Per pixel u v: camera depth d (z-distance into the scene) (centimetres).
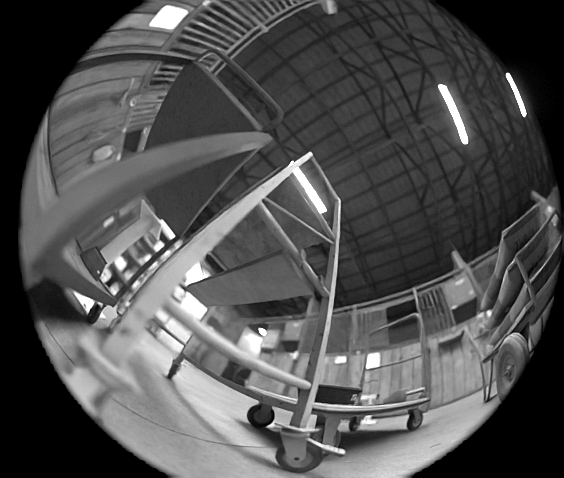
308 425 66.4
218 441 15.0
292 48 246.7
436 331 345.6
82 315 21.4
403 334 443.6
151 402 16.5
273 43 233.1
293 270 49.9
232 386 37.8
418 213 419.9
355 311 301.1
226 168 53.0
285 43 234.9
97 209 9.0
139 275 59.8
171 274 18.3
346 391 45.6
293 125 424.8
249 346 581.8
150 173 14.7
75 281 9.0
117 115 78.9
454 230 365.4
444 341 126.5
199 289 80.9
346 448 21.2
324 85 324.9
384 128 366.7
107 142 93.6
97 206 8.8
